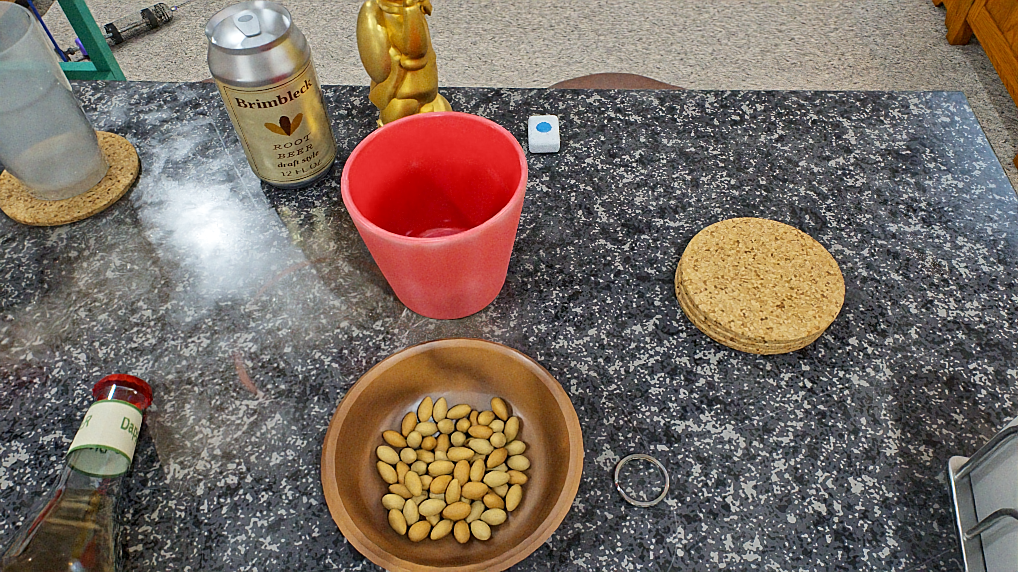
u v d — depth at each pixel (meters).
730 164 0.551
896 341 0.450
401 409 0.409
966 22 2.086
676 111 0.591
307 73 0.485
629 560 0.373
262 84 0.466
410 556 0.352
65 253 0.514
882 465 0.401
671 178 0.544
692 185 0.539
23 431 0.429
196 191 0.549
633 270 0.491
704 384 0.435
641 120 0.586
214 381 0.446
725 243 0.479
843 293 0.452
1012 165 1.834
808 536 0.379
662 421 0.421
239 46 0.459
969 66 2.082
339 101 0.611
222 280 0.495
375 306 0.478
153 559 0.381
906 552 0.373
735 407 0.425
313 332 0.466
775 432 0.415
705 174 0.545
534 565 0.373
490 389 0.413
